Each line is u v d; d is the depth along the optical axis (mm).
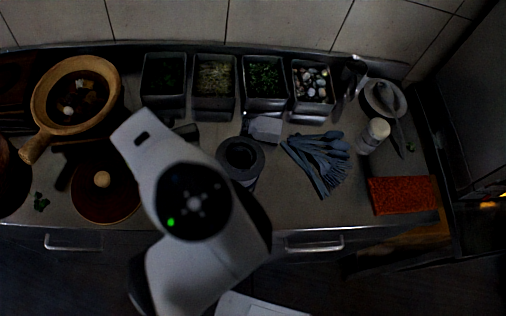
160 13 700
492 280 1638
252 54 827
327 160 773
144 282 299
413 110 1107
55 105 665
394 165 801
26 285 1255
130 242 795
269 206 701
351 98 802
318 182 735
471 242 764
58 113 658
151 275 303
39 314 1213
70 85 694
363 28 775
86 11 659
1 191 568
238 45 798
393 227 748
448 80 830
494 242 776
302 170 751
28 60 677
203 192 261
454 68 800
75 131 597
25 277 1269
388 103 868
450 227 801
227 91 785
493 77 656
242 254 316
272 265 1507
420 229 1239
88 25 700
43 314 1218
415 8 701
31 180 632
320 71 853
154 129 373
